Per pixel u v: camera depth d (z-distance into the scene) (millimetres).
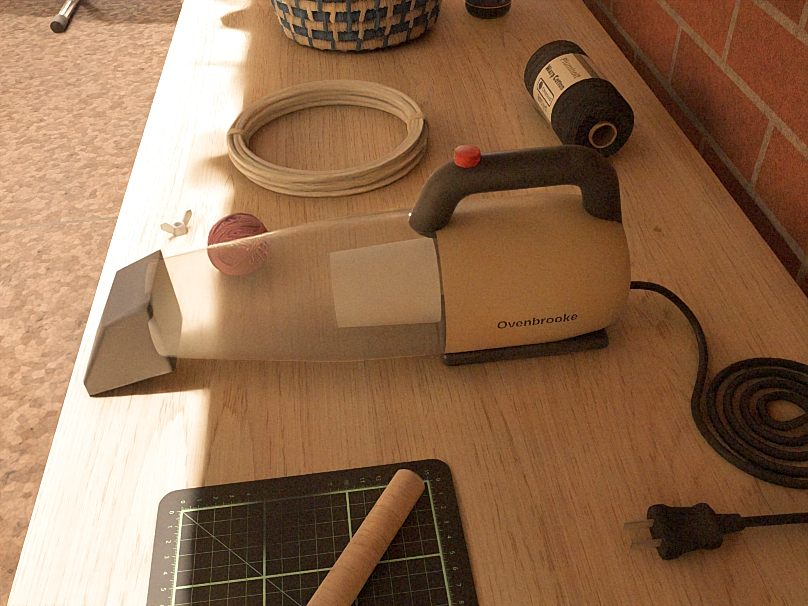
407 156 724
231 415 514
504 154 467
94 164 1200
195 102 854
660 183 704
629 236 646
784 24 614
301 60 927
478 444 490
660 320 569
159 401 526
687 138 762
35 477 757
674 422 497
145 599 418
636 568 422
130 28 1611
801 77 599
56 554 440
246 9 1058
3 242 1054
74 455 493
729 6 698
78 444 500
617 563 425
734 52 699
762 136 666
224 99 857
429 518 448
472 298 481
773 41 633
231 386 534
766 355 539
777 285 594
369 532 420
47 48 1551
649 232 649
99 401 527
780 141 639
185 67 924
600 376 529
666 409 506
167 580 423
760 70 658
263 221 679
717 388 512
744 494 455
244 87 878
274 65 919
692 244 635
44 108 1351
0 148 1251
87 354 562
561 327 502
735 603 405
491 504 456
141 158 768
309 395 525
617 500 455
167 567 429
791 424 483
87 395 532
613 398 514
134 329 491
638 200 685
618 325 566
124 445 498
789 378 518
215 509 457
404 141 732
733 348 545
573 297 487
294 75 896
